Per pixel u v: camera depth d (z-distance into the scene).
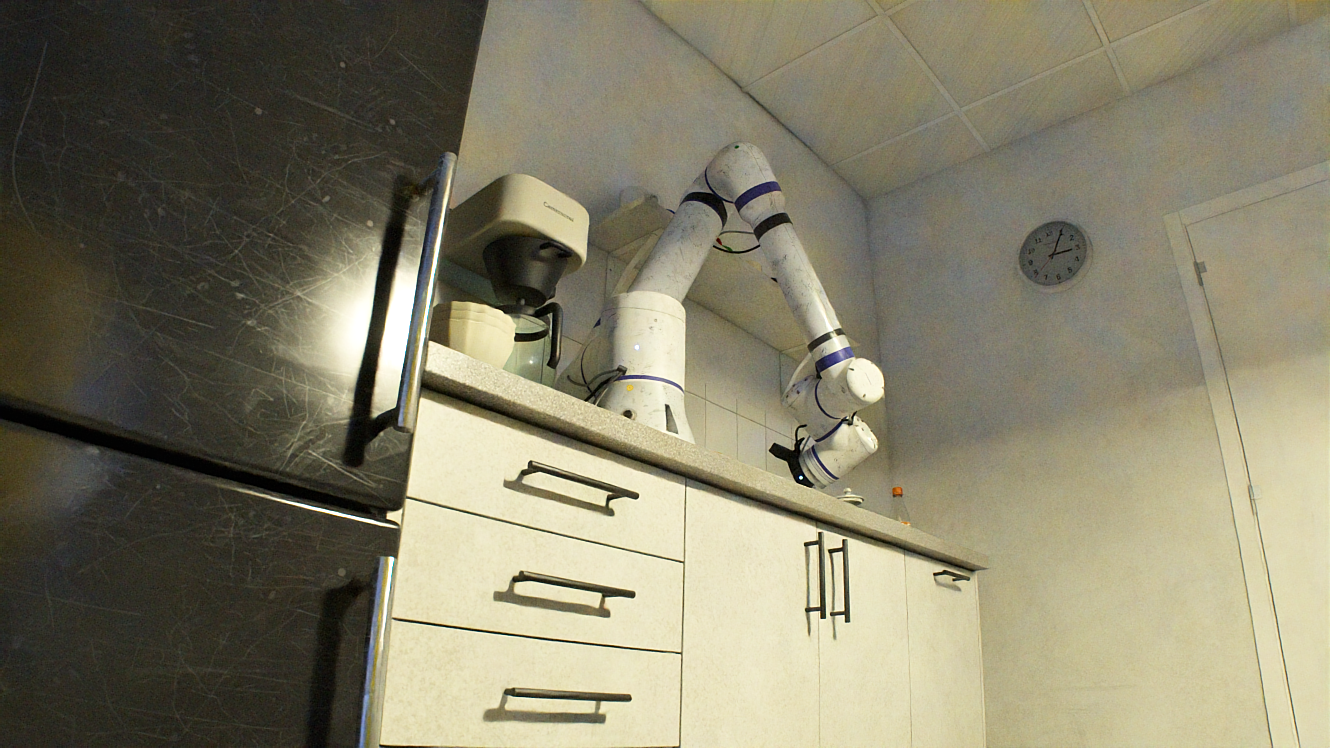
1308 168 2.238
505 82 2.015
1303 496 2.026
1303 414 2.084
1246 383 2.230
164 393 0.665
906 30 2.620
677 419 1.348
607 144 2.268
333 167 0.852
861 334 3.205
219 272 0.729
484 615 0.964
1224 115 2.492
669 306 1.430
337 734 0.704
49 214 0.618
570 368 1.591
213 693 0.632
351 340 0.823
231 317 0.729
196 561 0.652
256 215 0.771
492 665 0.954
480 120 1.917
